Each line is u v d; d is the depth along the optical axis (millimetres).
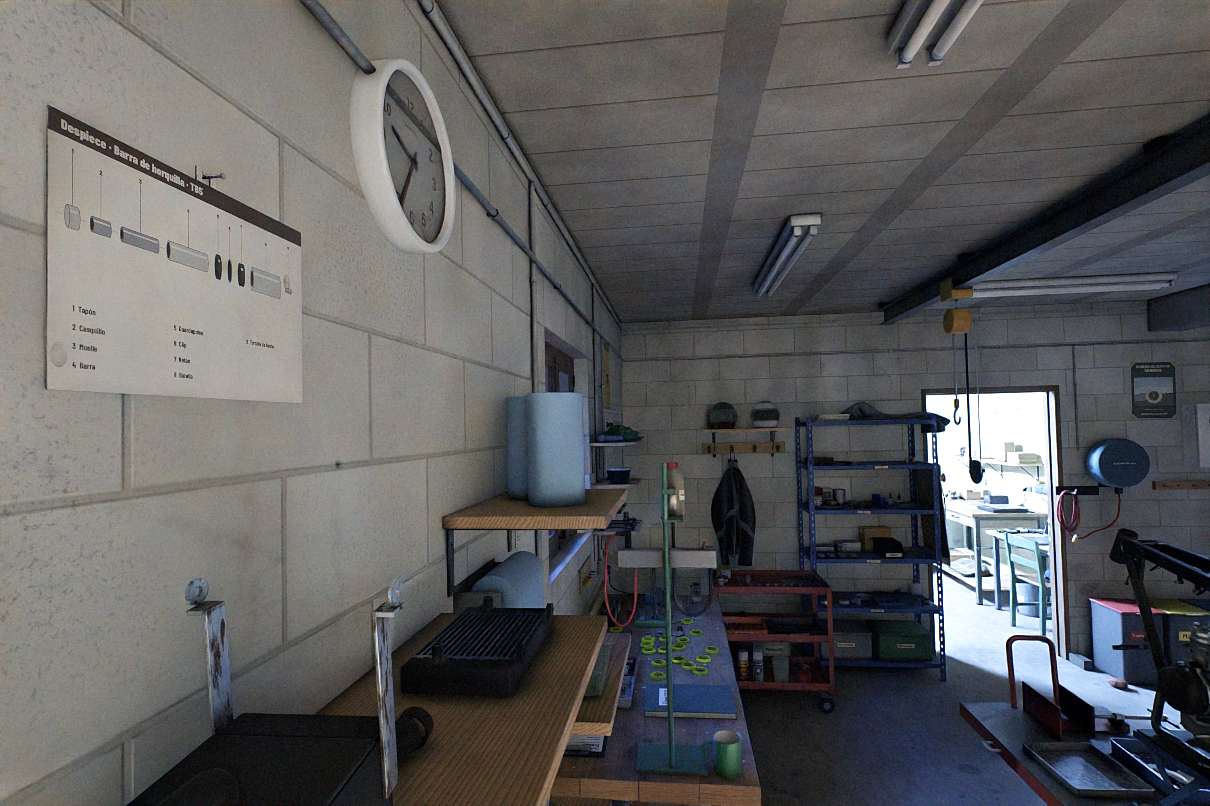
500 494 1512
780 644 4435
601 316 3723
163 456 536
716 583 4063
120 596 491
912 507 4369
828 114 1666
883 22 1285
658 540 4907
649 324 4961
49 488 438
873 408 4345
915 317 4685
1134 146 1909
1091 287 3686
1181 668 1759
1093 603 4381
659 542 4905
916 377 4694
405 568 999
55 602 440
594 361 3279
